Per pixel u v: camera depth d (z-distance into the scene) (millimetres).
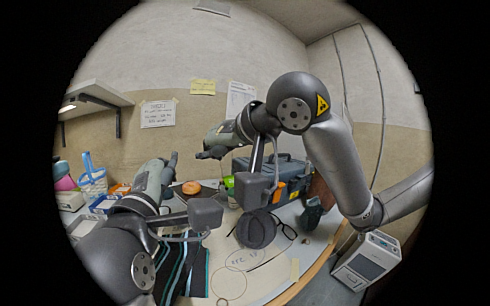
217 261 155
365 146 503
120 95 190
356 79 418
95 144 220
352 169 78
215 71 464
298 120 77
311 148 90
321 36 474
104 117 226
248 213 218
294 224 270
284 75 69
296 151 601
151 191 103
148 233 55
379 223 82
